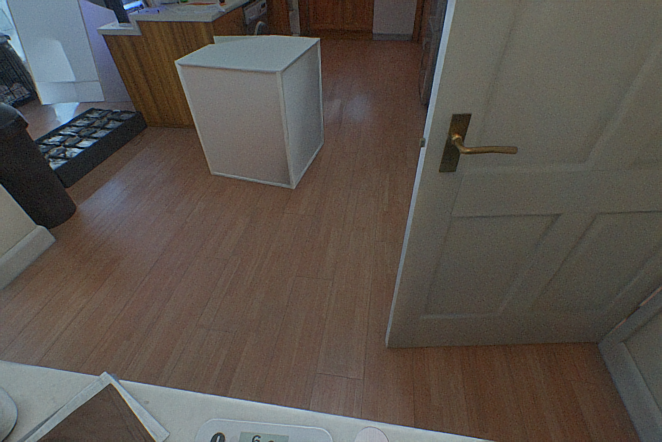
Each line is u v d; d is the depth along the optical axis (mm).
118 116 2908
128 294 1673
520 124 727
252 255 1852
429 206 879
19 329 1539
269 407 440
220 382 1344
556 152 778
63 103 3500
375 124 3004
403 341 1390
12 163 1751
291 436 398
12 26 4025
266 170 2280
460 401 1274
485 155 782
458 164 790
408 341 1391
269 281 1716
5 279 1715
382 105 3307
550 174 817
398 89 3608
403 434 413
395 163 2520
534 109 704
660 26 607
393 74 3958
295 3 4567
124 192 2313
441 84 659
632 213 930
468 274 1092
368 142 2765
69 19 2804
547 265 1063
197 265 1806
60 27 2825
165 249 1899
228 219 2081
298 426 406
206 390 1322
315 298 1634
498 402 1269
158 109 2929
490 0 564
